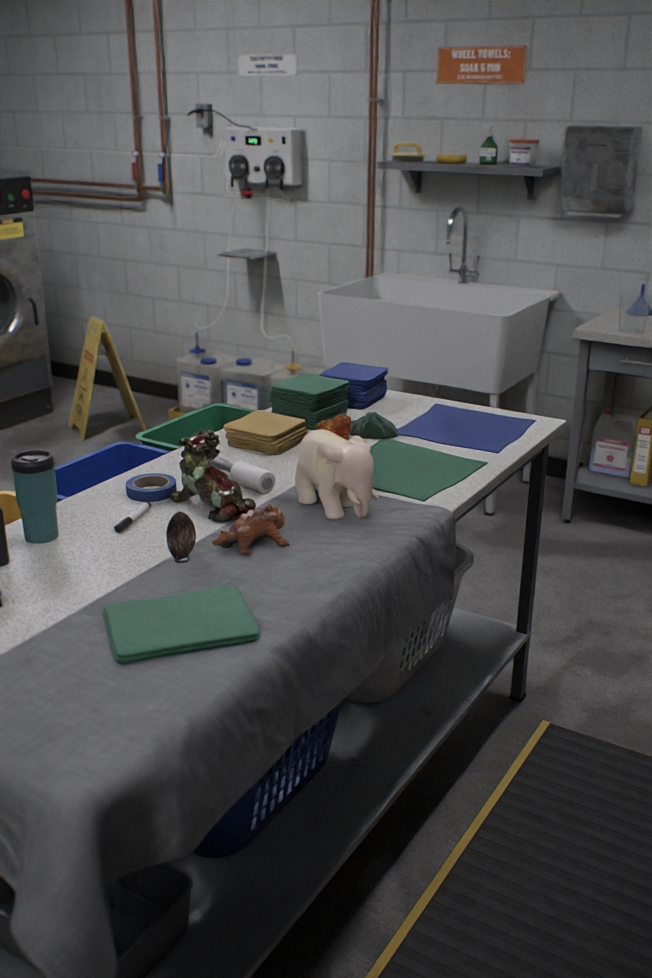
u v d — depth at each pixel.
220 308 5.492
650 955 2.103
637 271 4.219
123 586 1.767
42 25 5.504
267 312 5.330
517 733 2.843
